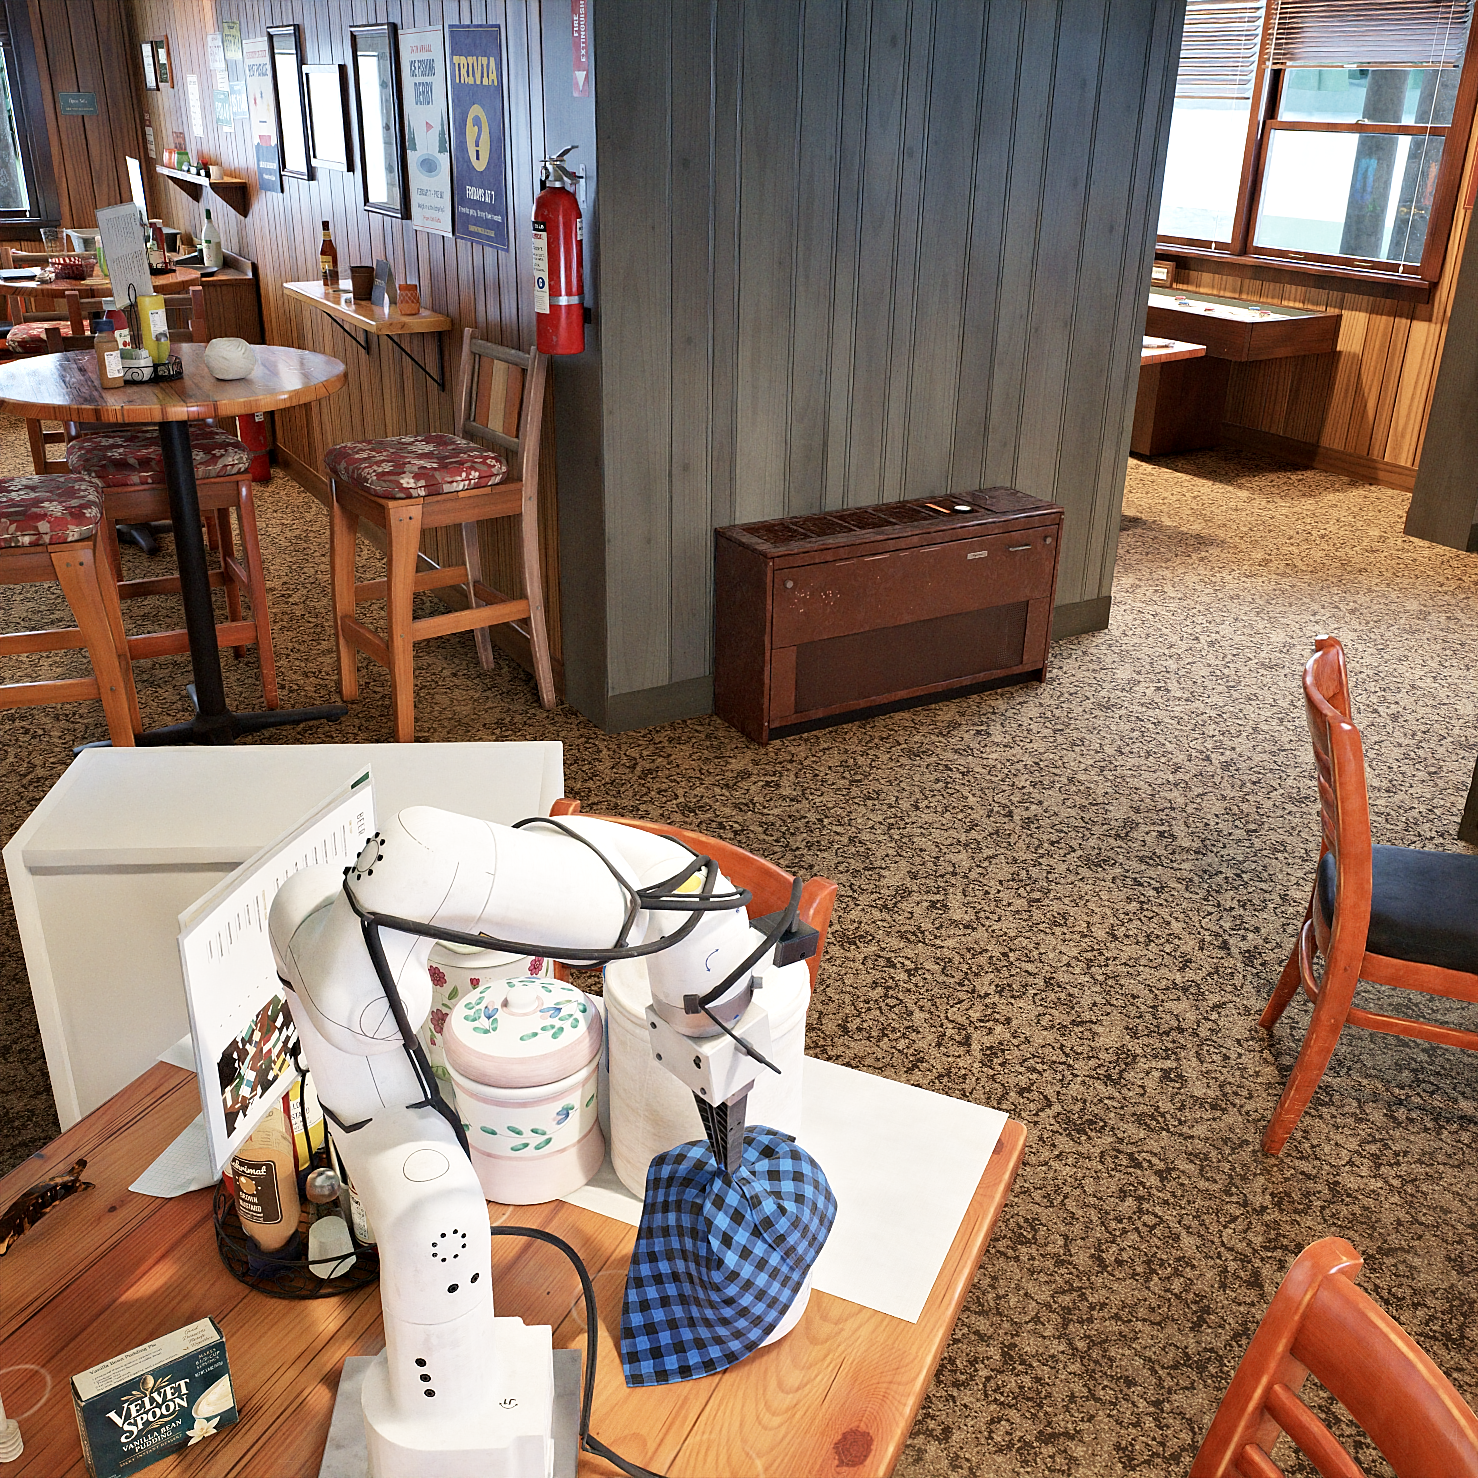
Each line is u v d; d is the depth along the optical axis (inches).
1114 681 187.09
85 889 81.79
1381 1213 98.57
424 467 156.07
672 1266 48.31
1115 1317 89.79
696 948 40.48
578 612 169.57
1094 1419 82.85
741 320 158.60
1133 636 202.75
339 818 50.98
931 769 161.88
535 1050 53.53
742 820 149.85
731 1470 45.13
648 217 148.57
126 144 335.27
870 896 136.16
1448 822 152.13
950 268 170.08
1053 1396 84.27
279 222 248.86
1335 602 217.93
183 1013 85.54
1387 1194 100.29
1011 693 182.76
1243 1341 88.23
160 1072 62.69
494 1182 55.52
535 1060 53.30
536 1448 42.26
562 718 173.17
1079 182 175.09
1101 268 181.63
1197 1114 107.82
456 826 36.36
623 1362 48.71
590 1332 46.57
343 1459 44.61
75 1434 45.92
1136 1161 102.96
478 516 161.11
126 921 82.80
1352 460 288.60
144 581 179.19
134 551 231.17
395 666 160.97
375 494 154.96
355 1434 45.44
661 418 157.61
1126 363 189.64
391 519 154.74
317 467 258.62
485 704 176.67
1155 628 205.95
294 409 264.57
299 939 37.44
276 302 260.83
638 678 168.23
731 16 145.67
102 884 81.74
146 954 83.76
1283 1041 116.34
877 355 169.28
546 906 37.38
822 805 153.29
